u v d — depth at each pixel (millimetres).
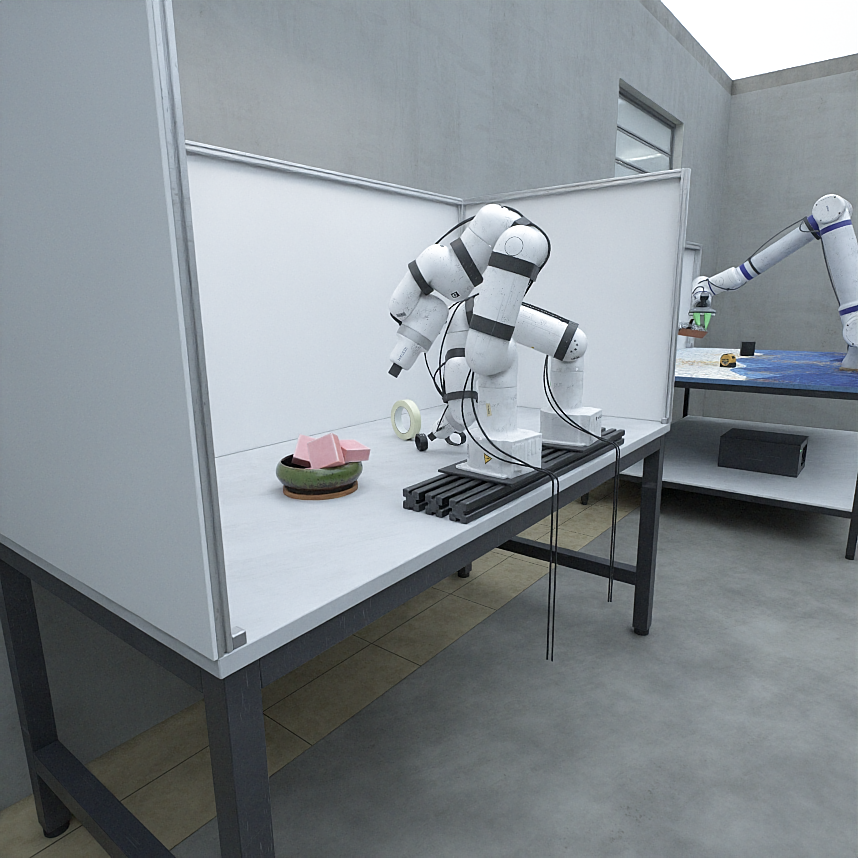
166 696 1692
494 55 2490
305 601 814
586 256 2026
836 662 1922
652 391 1974
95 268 680
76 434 795
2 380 926
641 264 1921
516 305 1077
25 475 941
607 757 1537
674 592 2396
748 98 5074
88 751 1540
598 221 1980
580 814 1368
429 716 1699
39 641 1247
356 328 1933
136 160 589
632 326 1975
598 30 3159
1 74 736
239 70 1622
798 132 4904
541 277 2138
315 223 1750
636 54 3561
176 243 585
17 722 1400
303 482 1212
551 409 1505
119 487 745
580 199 2003
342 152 1933
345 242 1850
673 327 1882
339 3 1849
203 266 1493
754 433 3343
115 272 654
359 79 1949
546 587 2452
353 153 1969
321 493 1239
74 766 1225
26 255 788
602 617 2215
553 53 2844
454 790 1440
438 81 2244
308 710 1728
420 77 2167
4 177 785
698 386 2931
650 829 1327
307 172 1680
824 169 4843
